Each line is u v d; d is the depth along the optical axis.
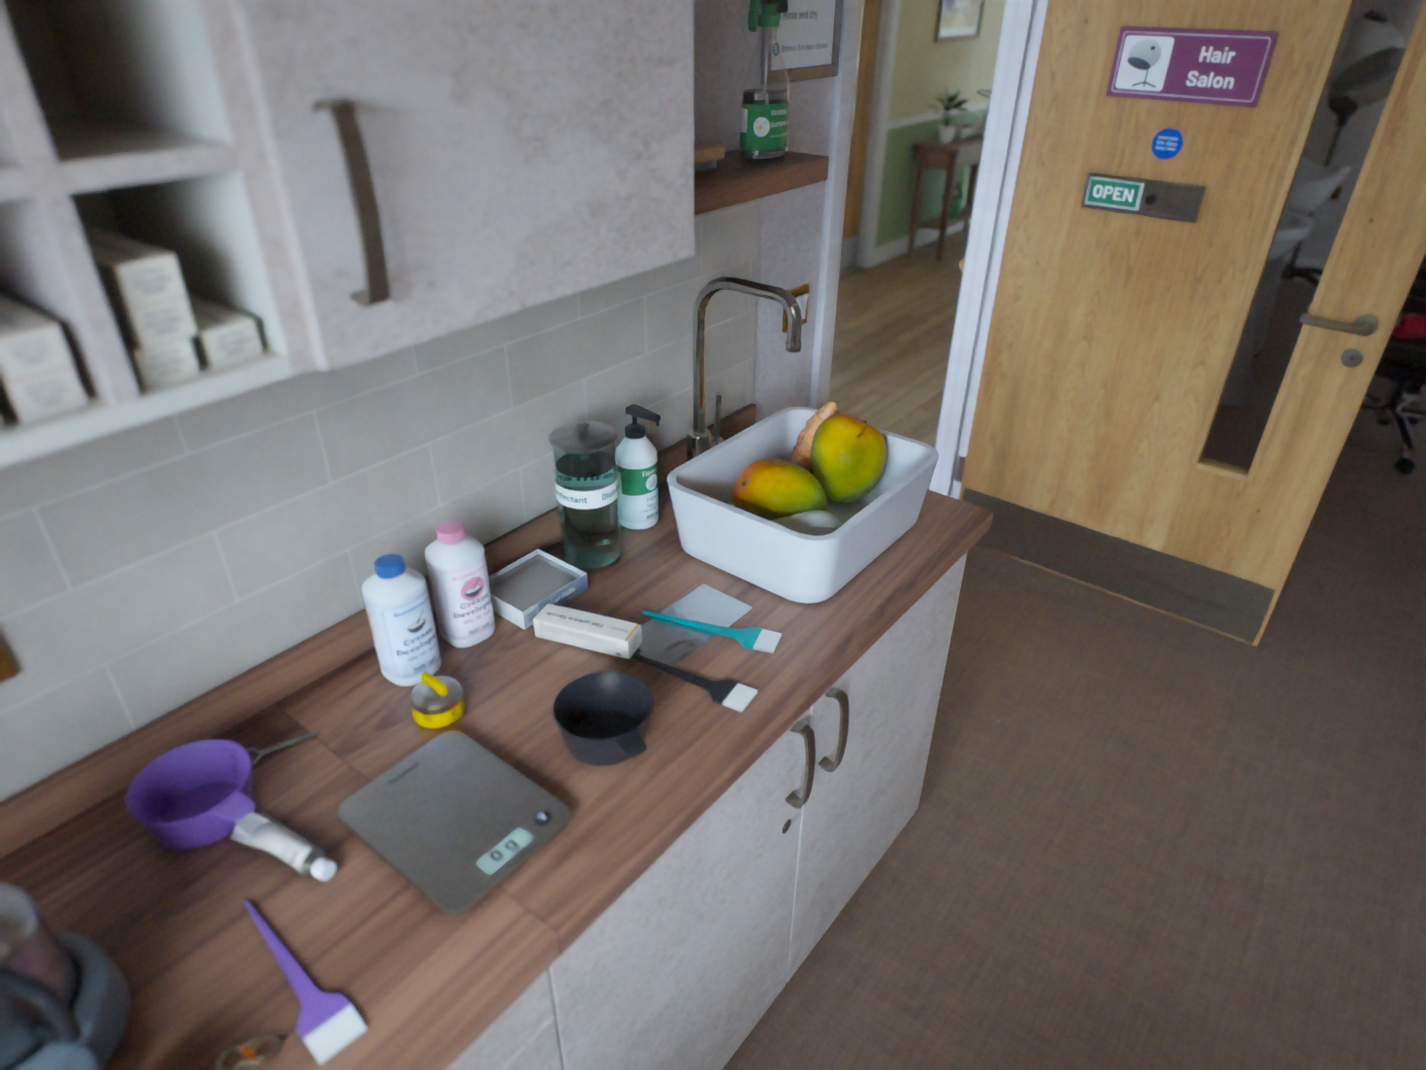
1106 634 2.766
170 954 0.868
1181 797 2.216
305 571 1.149
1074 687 2.557
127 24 0.686
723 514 1.361
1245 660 2.669
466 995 0.837
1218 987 1.798
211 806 1.019
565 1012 1.024
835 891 1.737
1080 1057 1.677
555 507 1.486
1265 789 2.242
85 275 0.616
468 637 1.258
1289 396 2.381
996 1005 1.760
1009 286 2.722
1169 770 2.292
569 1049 1.063
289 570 1.130
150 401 0.677
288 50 0.652
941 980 1.803
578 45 0.854
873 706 1.538
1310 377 2.333
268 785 1.049
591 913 0.932
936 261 6.396
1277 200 2.217
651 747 1.109
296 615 1.160
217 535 1.039
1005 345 2.807
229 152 0.662
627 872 0.965
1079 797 2.212
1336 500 3.505
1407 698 2.535
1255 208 2.254
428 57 0.739
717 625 1.309
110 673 0.995
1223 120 2.220
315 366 0.773
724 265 1.630
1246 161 2.225
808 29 1.599
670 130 0.990
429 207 0.786
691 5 0.952
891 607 1.362
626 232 0.990
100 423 0.655
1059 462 2.858
